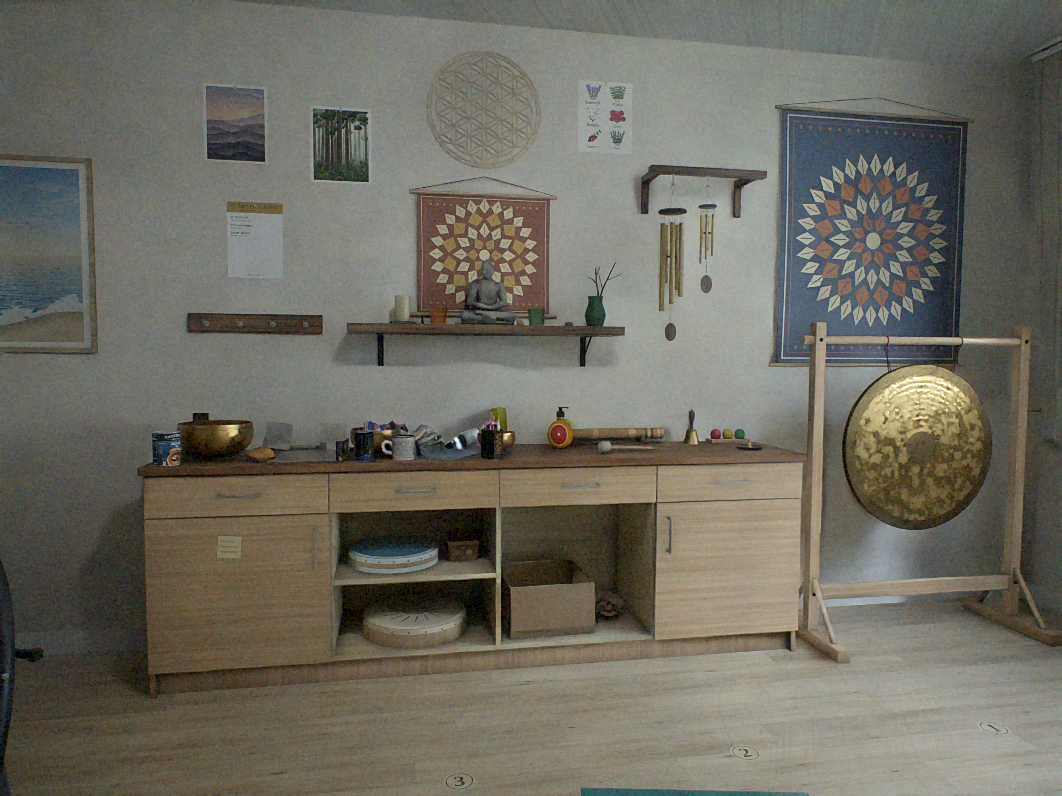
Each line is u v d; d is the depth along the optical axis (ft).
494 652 8.919
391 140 9.706
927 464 10.064
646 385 10.555
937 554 11.601
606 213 10.294
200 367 9.448
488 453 8.713
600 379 10.425
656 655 9.306
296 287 9.602
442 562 9.192
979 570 11.759
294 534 8.246
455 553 9.260
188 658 8.120
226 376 9.512
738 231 10.666
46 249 9.011
